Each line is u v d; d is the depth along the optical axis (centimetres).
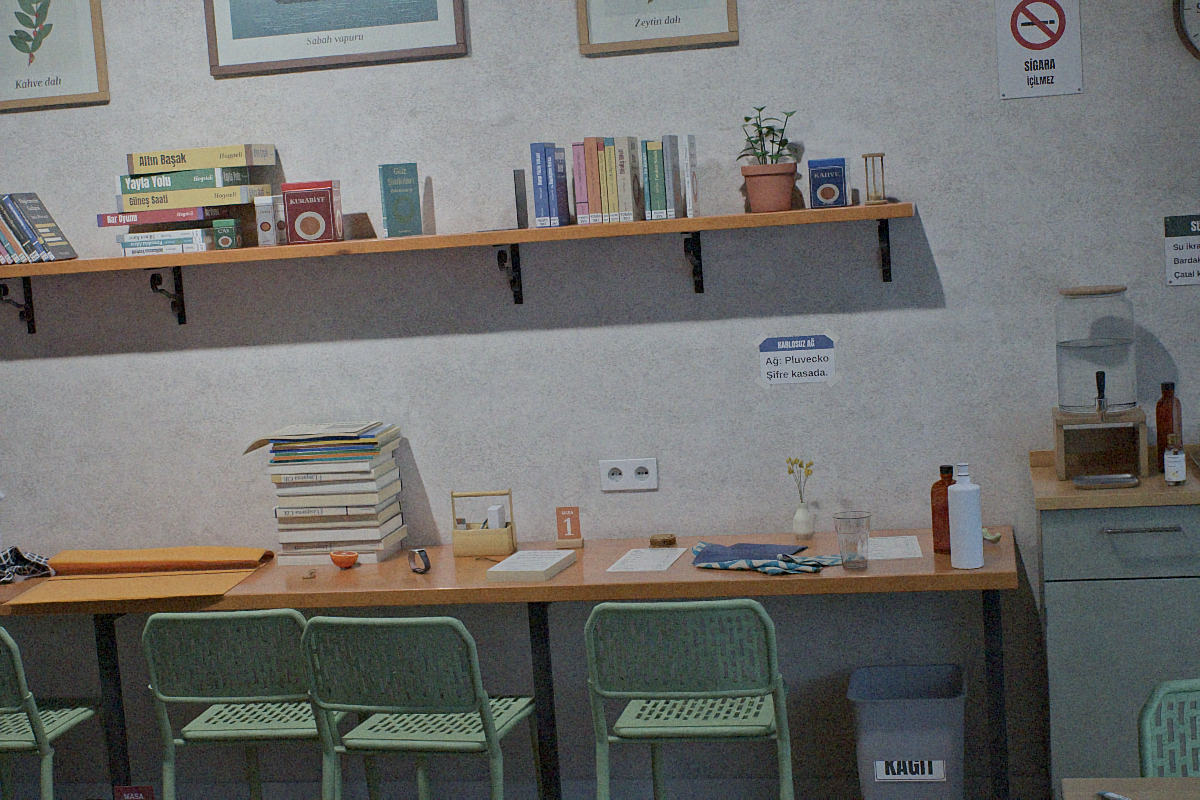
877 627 488.8
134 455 523.5
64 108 514.3
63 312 522.1
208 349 515.1
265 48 499.8
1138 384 468.0
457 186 495.5
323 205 484.5
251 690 440.9
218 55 502.6
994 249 470.6
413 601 454.4
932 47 467.2
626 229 465.9
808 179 477.4
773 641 412.2
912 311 476.6
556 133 488.5
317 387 510.4
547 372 497.2
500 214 494.2
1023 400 474.0
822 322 481.4
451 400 503.4
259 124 504.0
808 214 456.7
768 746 498.6
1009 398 474.6
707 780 501.9
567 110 487.2
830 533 484.5
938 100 468.6
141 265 492.3
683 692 418.1
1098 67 460.1
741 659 414.2
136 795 277.4
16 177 519.7
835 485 486.1
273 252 484.7
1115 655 434.2
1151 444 469.2
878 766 451.3
